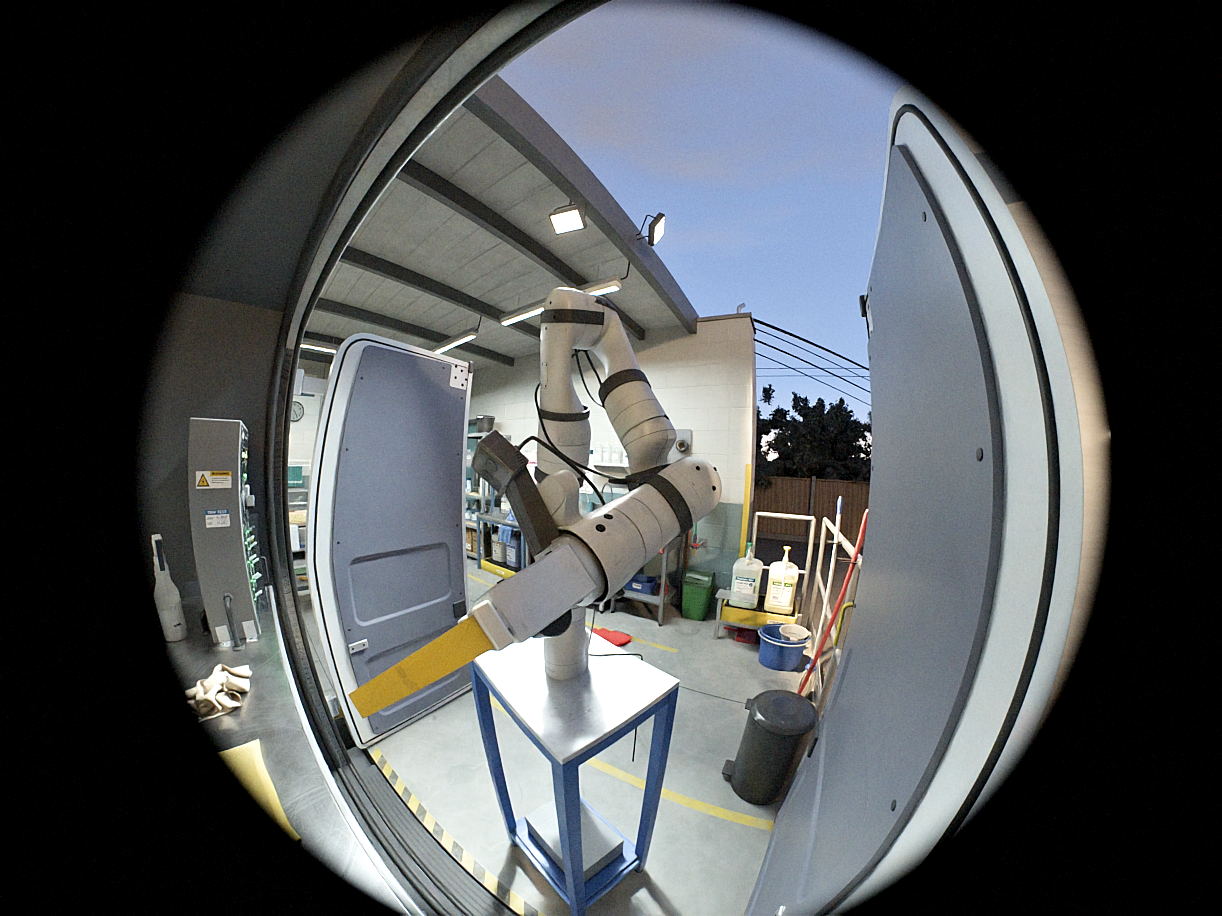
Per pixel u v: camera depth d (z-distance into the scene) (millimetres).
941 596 236
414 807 722
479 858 589
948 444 256
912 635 290
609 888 493
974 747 107
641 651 2226
